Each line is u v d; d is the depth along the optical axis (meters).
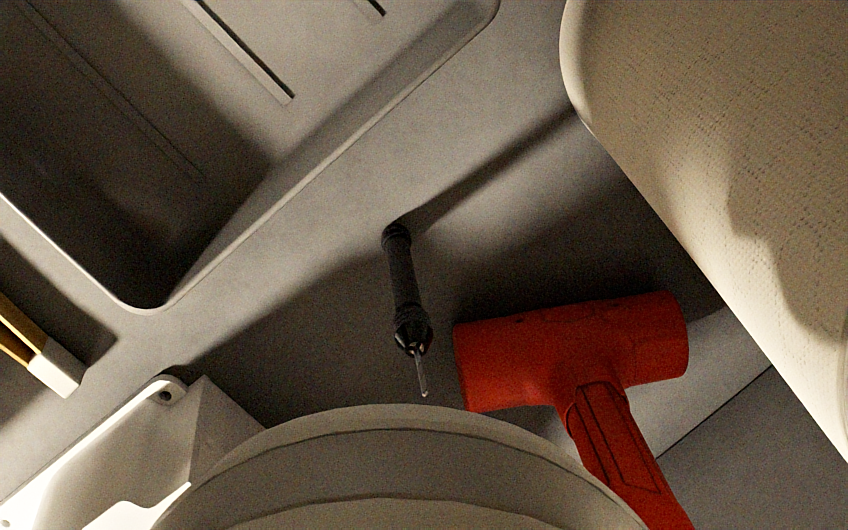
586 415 0.351
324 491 0.099
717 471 0.425
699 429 0.454
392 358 0.422
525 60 0.391
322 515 0.093
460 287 0.416
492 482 0.104
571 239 0.417
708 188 0.240
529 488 0.106
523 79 0.393
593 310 0.405
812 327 0.186
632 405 0.449
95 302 0.394
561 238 0.417
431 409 0.164
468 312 0.421
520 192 0.407
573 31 0.370
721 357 0.448
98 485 0.363
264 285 0.403
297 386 0.419
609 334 0.395
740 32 0.248
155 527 0.114
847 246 0.176
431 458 0.108
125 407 0.405
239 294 0.402
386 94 0.347
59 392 0.386
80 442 0.407
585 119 0.379
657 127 0.277
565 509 0.104
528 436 0.162
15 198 0.329
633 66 0.302
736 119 0.231
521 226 0.412
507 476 0.107
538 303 0.424
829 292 0.180
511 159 0.402
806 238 0.191
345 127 0.352
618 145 0.324
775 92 0.220
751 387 0.451
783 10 0.239
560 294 0.425
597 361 0.381
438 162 0.398
